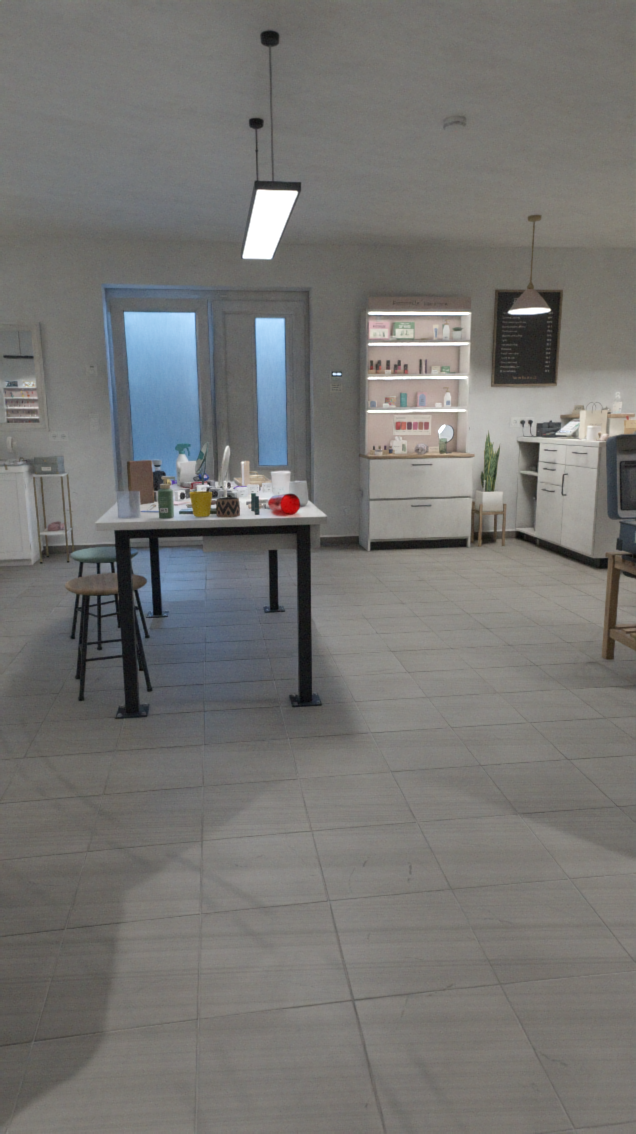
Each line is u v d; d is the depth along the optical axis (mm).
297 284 6122
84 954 1601
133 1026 1415
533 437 6416
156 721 2795
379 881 1829
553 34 2825
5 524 5655
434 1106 1251
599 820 2096
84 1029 1412
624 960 1572
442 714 2830
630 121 3671
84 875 1871
